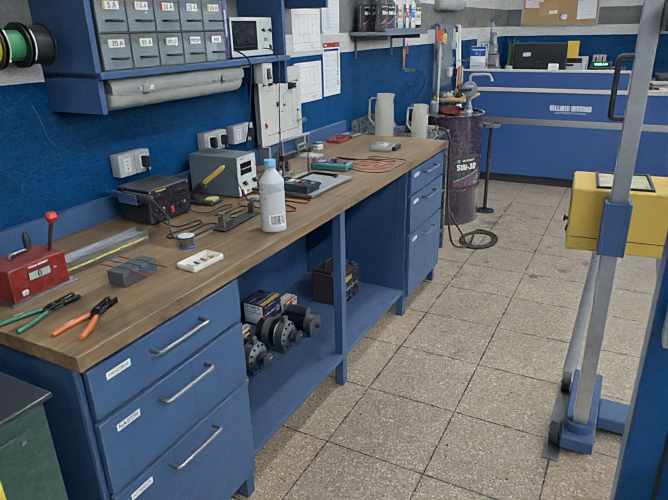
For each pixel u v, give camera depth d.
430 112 4.616
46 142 1.780
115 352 1.288
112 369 1.274
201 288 1.487
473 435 2.237
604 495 1.940
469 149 4.396
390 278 3.121
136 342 1.329
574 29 6.865
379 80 3.973
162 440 1.467
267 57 2.319
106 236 1.853
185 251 1.712
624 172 1.743
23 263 1.412
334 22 3.275
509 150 5.690
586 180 1.966
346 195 2.248
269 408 2.161
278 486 2.009
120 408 1.328
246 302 2.749
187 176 2.337
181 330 1.465
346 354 2.539
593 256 3.915
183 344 1.481
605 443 2.179
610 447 2.158
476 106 5.692
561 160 5.492
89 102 1.679
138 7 1.715
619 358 2.727
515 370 2.651
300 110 2.983
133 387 1.342
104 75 1.628
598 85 5.115
